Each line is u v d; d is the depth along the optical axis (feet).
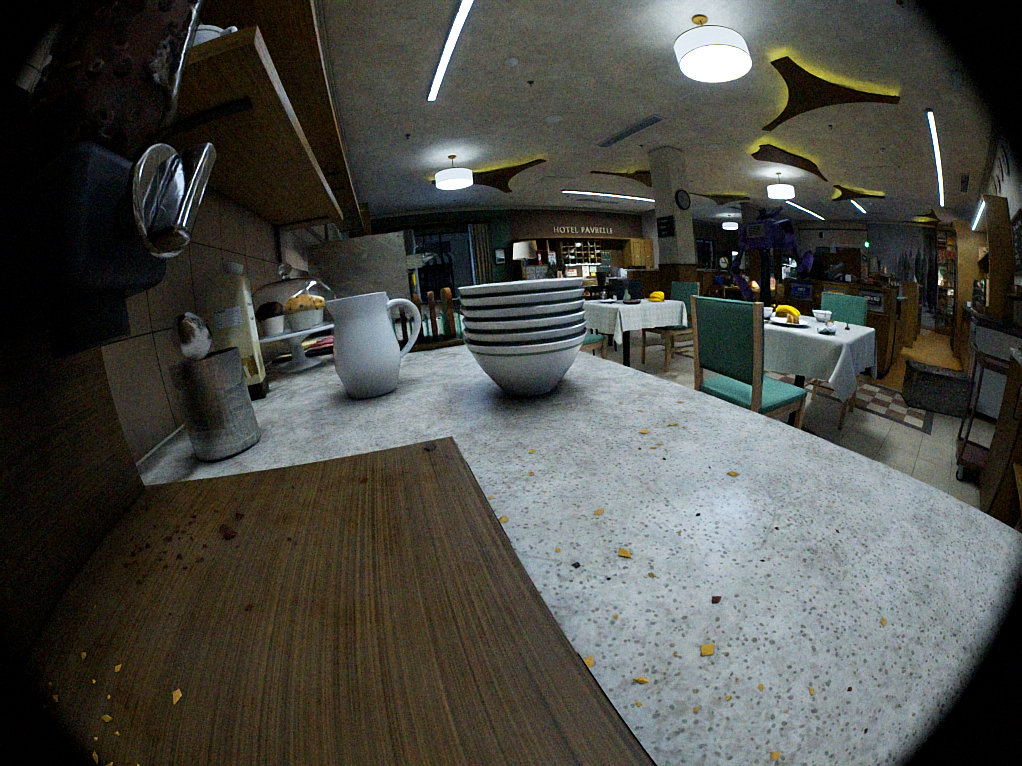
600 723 0.197
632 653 0.316
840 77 3.592
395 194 18.843
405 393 1.474
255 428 1.045
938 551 0.182
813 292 9.383
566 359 1.195
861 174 9.157
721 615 0.329
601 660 0.316
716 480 0.630
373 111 8.512
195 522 0.494
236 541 0.461
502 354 1.141
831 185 12.474
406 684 0.255
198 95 0.690
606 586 0.436
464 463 0.724
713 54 3.982
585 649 0.337
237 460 0.911
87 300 0.262
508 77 7.558
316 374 2.045
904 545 0.253
